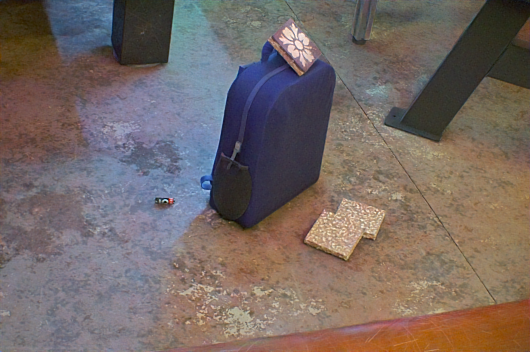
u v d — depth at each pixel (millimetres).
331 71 2568
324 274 2509
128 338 2247
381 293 2479
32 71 3077
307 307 2406
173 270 2448
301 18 3582
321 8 3666
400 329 783
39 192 2616
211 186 2734
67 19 3363
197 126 2954
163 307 2342
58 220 2538
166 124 2941
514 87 3396
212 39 3376
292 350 751
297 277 2487
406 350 772
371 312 2420
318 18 3599
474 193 2868
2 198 2576
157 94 3063
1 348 2167
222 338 2287
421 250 2633
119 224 2558
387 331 780
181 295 2382
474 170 2962
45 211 2559
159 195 2674
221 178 2532
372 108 3161
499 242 2702
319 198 2755
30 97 2962
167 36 3143
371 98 3208
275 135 2466
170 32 3139
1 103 2918
